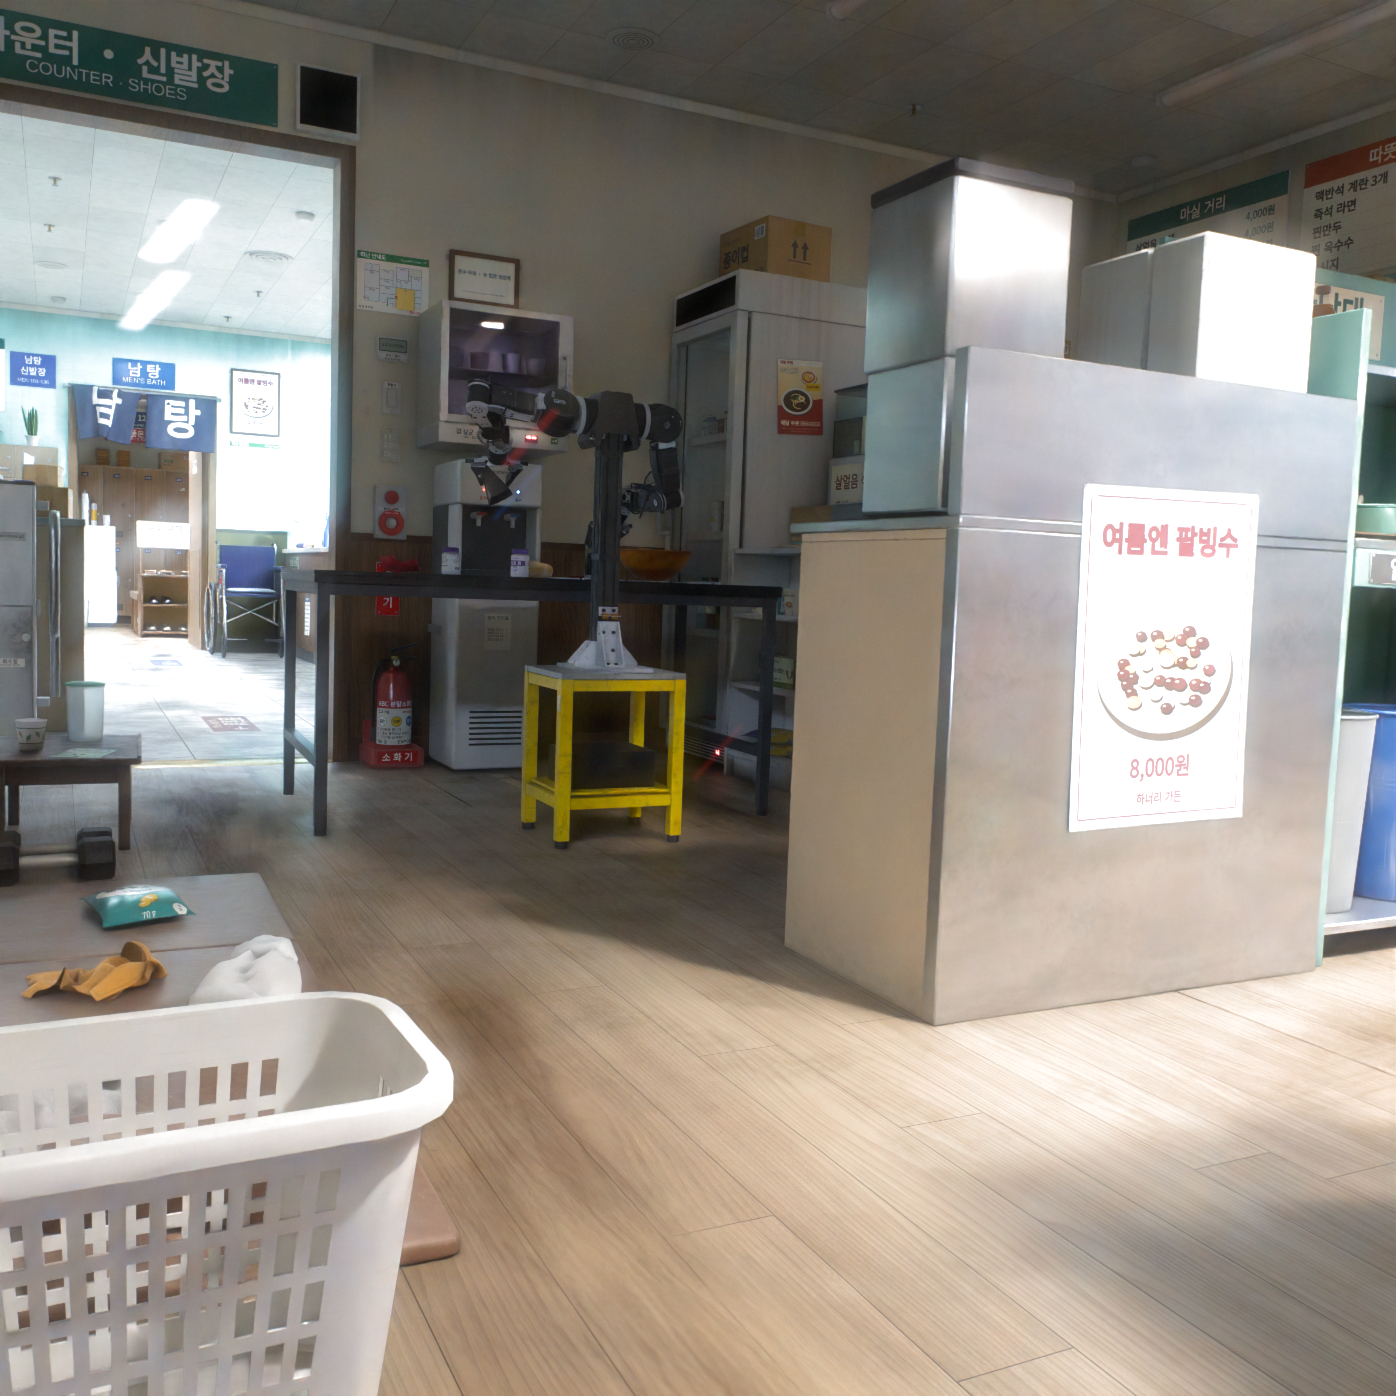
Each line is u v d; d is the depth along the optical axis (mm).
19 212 7438
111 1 4379
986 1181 1605
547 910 2837
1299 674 2485
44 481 5982
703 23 4598
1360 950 2753
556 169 5109
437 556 4923
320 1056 1223
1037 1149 1703
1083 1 4321
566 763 3462
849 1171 1619
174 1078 1771
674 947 2585
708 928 2737
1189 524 2322
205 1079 1772
